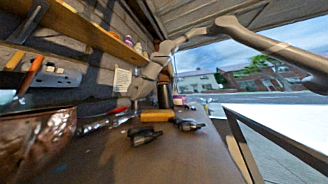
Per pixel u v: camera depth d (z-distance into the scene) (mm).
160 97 347
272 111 251
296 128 148
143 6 676
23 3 204
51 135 98
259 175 277
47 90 247
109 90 430
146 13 738
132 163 100
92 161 106
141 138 133
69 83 270
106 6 573
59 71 252
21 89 182
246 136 1224
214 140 137
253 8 845
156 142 139
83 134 167
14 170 66
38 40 256
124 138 156
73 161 108
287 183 616
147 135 139
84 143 147
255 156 867
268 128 159
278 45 207
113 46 409
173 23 983
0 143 76
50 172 94
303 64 190
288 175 670
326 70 172
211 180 77
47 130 97
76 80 289
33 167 85
